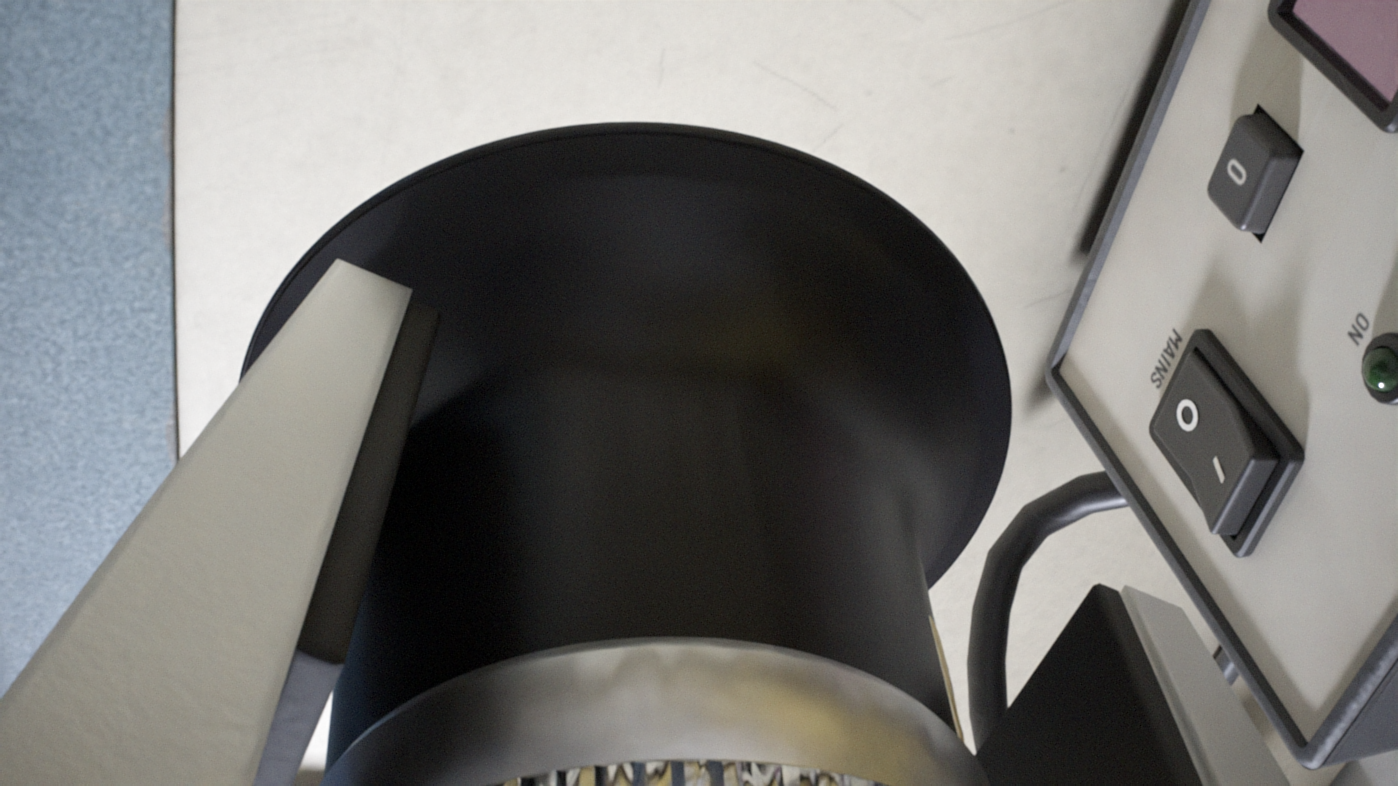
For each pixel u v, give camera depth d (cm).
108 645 5.1
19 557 19.5
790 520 8.1
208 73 16.1
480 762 6.8
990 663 23.8
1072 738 9.2
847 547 8.2
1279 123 17.7
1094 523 26.9
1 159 15.7
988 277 22.0
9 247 16.5
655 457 8.1
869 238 9.4
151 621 5.3
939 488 10.3
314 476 6.6
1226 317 18.8
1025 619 28.2
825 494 8.4
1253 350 18.4
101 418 18.4
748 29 18.0
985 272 21.9
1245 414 18.4
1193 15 18.7
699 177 9.0
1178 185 19.5
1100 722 8.9
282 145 17.0
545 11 17.0
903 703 7.4
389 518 8.6
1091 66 20.0
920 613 8.5
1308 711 17.9
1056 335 22.1
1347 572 17.2
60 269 16.9
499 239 9.0
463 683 7.1
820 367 9.1
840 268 9.3
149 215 16.8
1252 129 17.6
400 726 7.2
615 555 7.6
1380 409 16.5
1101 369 21.3
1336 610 17.4
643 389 8.5
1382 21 16.0
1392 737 17.9
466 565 7.8
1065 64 19.8
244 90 16.4
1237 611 19.0
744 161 9.0
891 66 19.0
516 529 7.9
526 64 17.4
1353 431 17.0
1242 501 18.3
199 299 18.0
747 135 9.0
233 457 6.4
